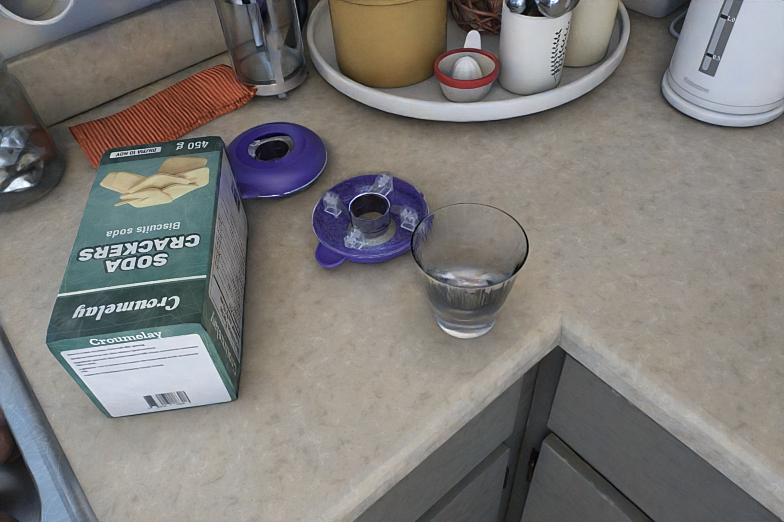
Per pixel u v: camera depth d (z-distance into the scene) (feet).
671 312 1.725
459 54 2.399
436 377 1.631
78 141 2.403
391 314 1.780
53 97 2.476
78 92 2.529
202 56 2.800
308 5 3.017
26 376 1.713
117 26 2.487
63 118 2.548
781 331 1.661
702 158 2.157
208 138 1.818
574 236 1.943
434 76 2.492
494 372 1.637
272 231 2.042
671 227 1.944
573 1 2.168
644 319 1.715
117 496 1.465
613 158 2.186
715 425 1.496
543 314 1.747
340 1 2.249
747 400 1.532
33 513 2.079
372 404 1.589
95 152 2.348
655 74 2.527
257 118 2.489
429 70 2.441
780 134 2.219
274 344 1.734
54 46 2.386
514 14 2.153
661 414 1.589
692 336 1.668
